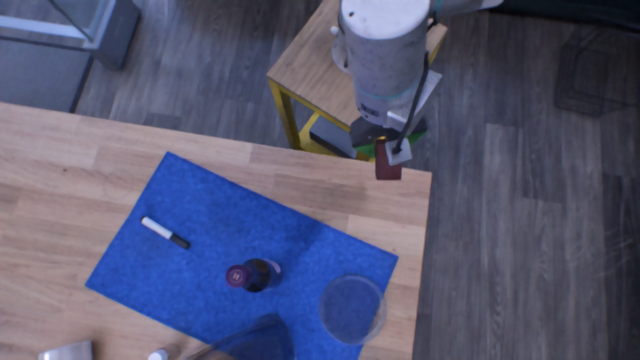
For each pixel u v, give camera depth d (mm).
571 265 1673
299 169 908
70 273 856
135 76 1940
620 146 1807
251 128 1859
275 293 834
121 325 826
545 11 1964
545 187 1763
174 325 821
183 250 861
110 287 843
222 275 846
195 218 879
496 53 1941
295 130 1500
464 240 1708
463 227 1722
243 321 821
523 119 1849
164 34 1999
